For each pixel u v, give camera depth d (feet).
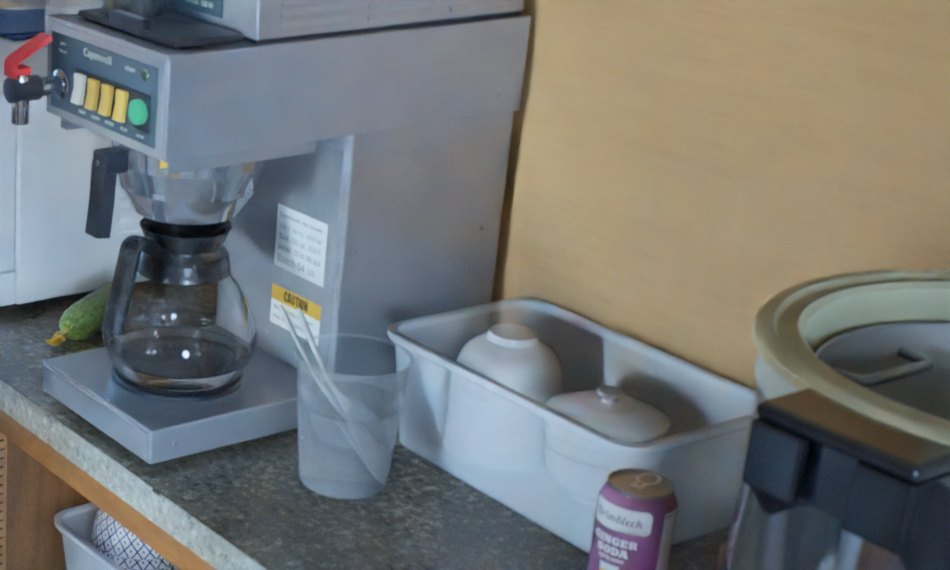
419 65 5.767
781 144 5.220
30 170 6.937
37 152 6.926
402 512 5.510
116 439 5.900
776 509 3.635
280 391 6.035
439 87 5.845
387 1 5.640
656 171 5.650
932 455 3.265
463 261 6.192
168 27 5.530
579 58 5.855
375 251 5.957
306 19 5.500
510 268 6.308
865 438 3.333
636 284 5.804
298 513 5.493
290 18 5.466
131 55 5.408
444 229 6.091
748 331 5.440
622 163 5.769
